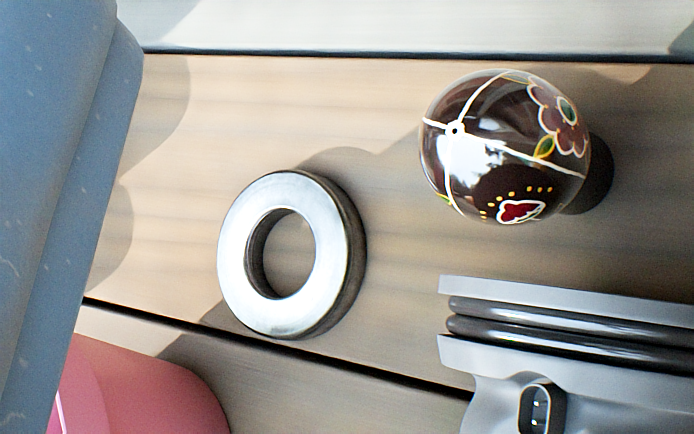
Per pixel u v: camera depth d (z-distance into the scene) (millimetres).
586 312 259
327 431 406
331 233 404
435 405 378
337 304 400
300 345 420
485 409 289
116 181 502
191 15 486
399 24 412
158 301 473
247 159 452
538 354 265
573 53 368
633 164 346
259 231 434
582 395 260
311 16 441
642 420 263
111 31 62
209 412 429
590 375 258
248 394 433
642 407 261
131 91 62
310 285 407
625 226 344
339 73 427
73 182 55
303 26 443
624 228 344
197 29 483
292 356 423
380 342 397
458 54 402
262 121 450
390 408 390
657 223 338
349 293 401
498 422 282
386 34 416
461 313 294
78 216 54
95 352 398
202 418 423
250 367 434
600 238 349
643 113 346
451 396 377
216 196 460
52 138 54
